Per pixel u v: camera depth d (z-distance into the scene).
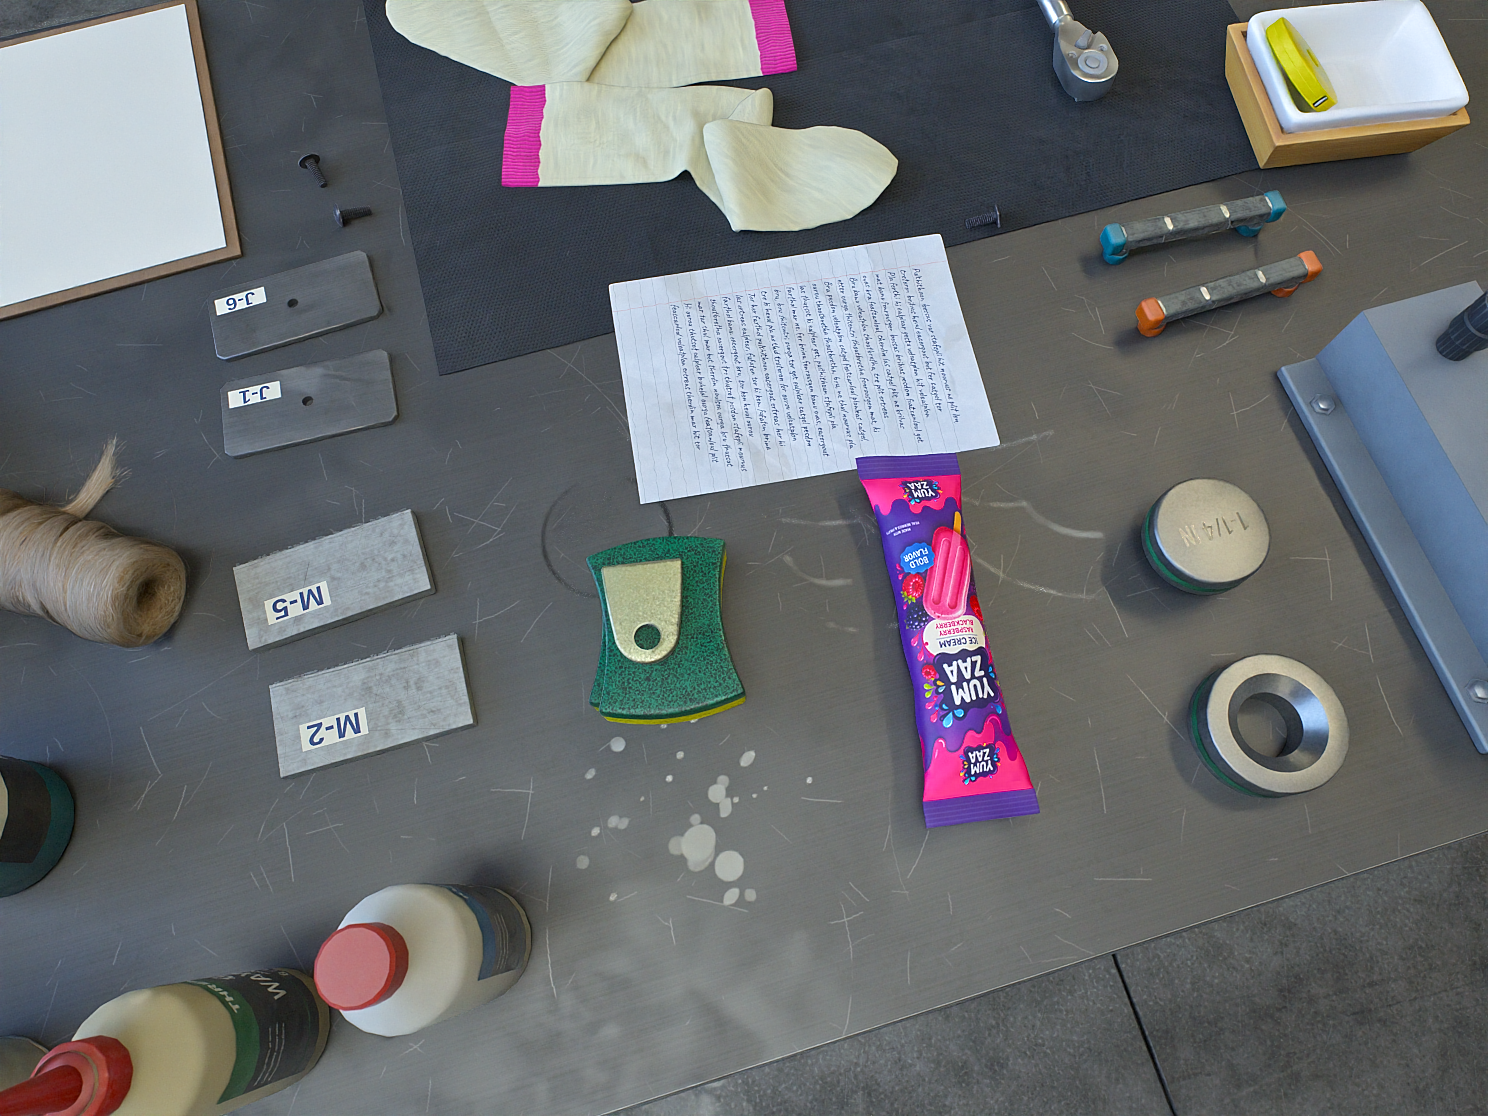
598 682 0.495
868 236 0.615
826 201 0.617
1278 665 0.497
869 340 0.590
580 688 0.522
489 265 0.611
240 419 0.573
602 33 0.653
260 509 0.559
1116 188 0.625
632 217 0.622
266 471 0.567
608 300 0.601
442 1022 0.468
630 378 0.583
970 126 0.643
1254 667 0.497
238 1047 0.384
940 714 0.483
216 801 0.504
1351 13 0.612
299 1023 0.436
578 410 0.578
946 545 0.515
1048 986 1.291
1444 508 0.511
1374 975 1.291
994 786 0.482
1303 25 0.614
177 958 0.479
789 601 0.537
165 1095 0.350
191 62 0.665
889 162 0.618
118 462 0.570
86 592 0.486
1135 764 0.505
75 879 0.492
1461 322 0.499
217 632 0.535
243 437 0.569
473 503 0.558
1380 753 0.506
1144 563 0.542
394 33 0.676
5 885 0.471
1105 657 0.524
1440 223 0.615
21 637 0.535
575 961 0.477
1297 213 0.619
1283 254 0.608
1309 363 0.574
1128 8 0.676
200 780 0.508
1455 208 0.619
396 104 0.655
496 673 0.525
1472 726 0.504
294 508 0.559
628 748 0.511
